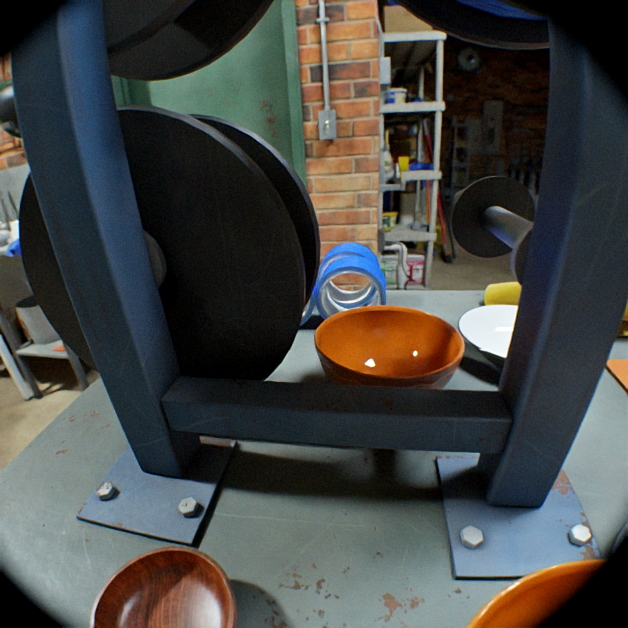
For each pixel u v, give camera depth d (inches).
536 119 245.21
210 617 6.75
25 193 9.16
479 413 7.94
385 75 59.39
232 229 8.62
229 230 8.65
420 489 9.81
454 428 7.99
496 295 19.72
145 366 8.70
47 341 65.39
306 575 7.85
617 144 4.67
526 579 4.99
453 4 8.10
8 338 62.39
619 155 4.74
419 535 8.53
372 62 50.35
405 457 10.94
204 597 7.15
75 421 13.45
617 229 5.25
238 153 7.82
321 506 9.60
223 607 6.85
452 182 252.79
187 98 62.70
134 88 63.18
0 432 59.74
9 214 74.09
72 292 7.91
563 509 8.34
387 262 104.75
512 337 7.94
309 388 9.31
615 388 12.67
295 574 7.89
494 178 10.65
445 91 249.80
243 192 8.15
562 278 5.84
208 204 8.43
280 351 10.06
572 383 6.71
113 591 6.76
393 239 97.90
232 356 10.45
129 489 10.18
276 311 9.47
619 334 16.00
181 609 6.96
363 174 58.35
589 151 4.84
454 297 21.92
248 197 8.19
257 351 10.20
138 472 10.79
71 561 8.14
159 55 9.97
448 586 7.25
